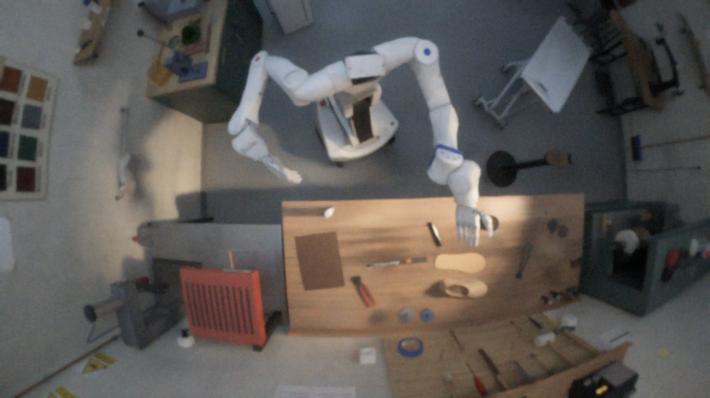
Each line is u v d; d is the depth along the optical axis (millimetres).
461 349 962
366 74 781
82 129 849
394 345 1102
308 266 1273
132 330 837
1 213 385
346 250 1277
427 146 2177
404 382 826
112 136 1076
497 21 2177
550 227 1271
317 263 1273
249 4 1716
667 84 1181
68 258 747
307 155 2177
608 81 2073
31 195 550
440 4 2177
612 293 1040
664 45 1072
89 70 825
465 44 2177
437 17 2177
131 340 837
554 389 554
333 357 1042
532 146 2177
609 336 786
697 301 601
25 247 500
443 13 2177
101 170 1007
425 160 2177
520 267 1263
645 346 585
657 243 760
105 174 1038
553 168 2177
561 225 1272
